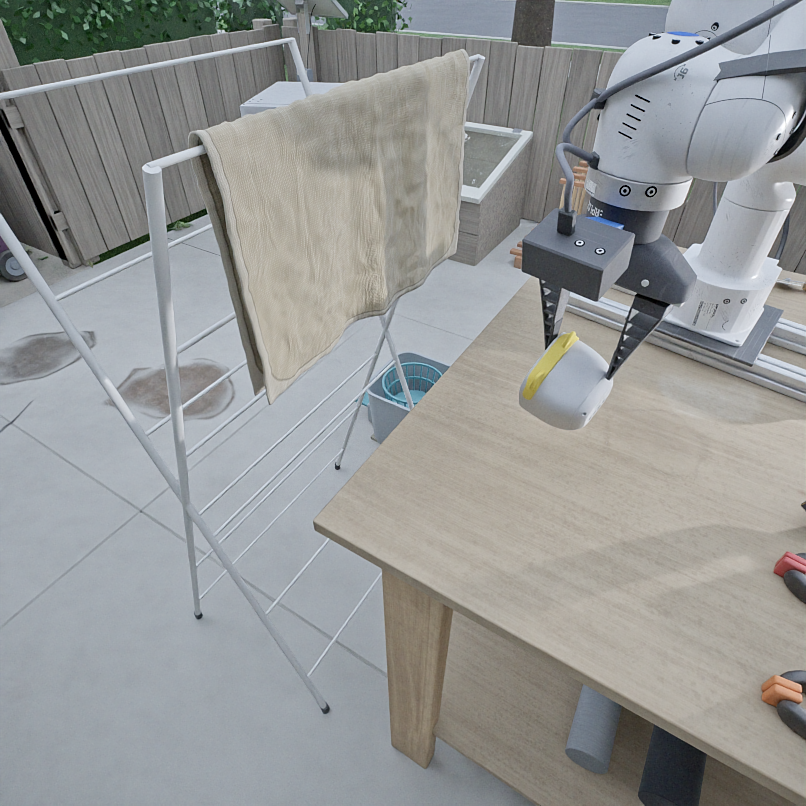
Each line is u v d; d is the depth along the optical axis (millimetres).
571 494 577
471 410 680
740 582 497
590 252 365
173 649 1293
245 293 530
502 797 1067
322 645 1300
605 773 901
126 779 1091
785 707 399
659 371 739
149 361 2178
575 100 2655
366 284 728
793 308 863
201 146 439
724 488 582
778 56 309
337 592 1406
